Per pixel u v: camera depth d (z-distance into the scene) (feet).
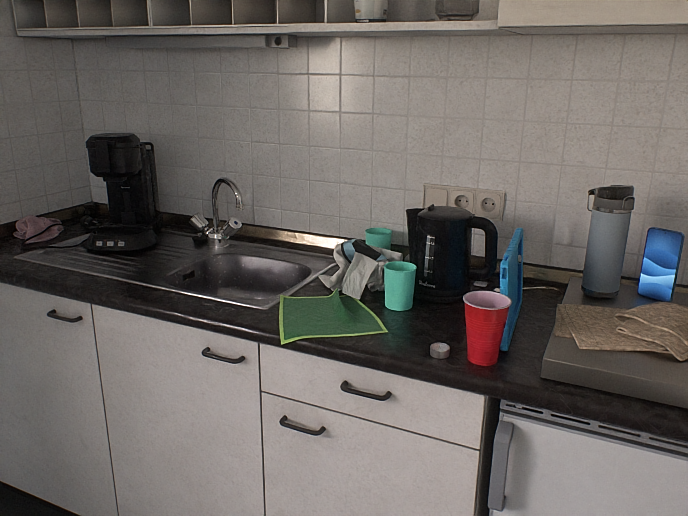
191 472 5.061
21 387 5.786
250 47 5.334
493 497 3.774
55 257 5.747
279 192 6.182
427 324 4.358
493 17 4.795
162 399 4.964
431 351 3.877
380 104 5.458
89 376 5.292
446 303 4.740
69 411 5.561
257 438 4.620
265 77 5.885
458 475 3.930
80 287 5.004
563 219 5.050
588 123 4.767
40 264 5.546
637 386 3.384
